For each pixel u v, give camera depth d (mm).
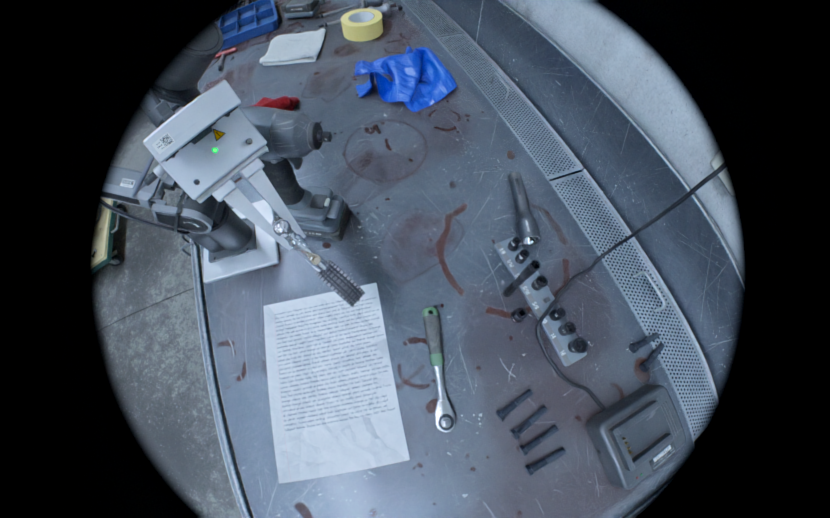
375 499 397
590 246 550
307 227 512
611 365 468
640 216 545
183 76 204
